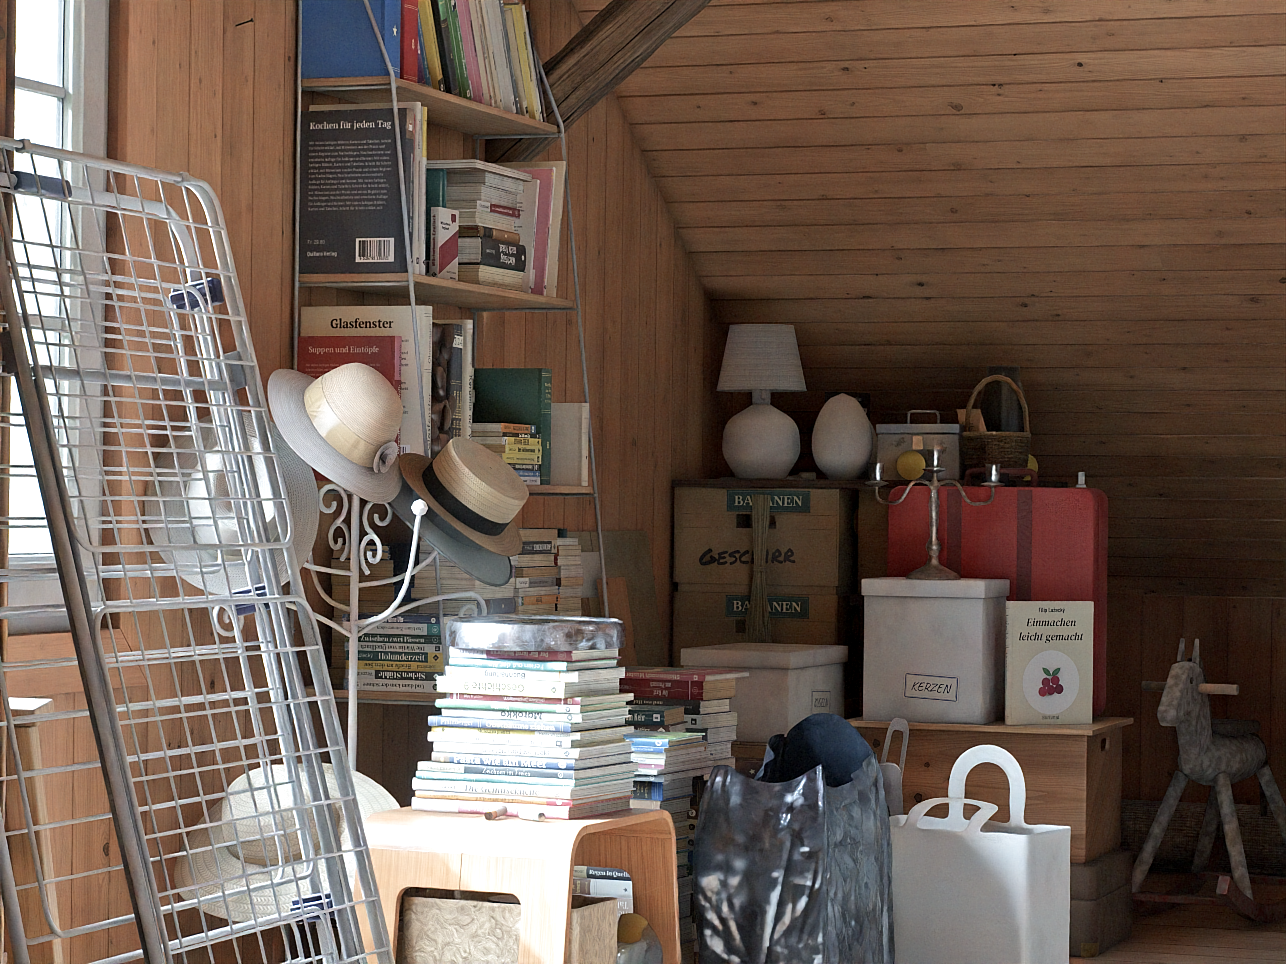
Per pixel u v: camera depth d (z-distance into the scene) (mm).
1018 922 5651
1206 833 7665
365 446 5191
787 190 7303
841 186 7250
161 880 5225
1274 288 7255
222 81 5394
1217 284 7285
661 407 7429
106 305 5070
